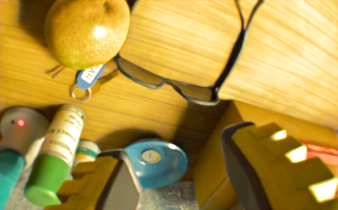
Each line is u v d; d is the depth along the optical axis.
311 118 0.346
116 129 0.321
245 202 0.060
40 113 0.291
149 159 0.350
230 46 0.255
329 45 0.259
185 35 0.243
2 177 0.216
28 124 0.271
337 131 0.968
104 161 0.074
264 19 0.235
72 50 0.163
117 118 0.308
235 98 0.304
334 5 0.223
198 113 0.315
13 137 0.253
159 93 0.289
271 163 0.051
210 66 0.270
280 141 0.057
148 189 0.398
